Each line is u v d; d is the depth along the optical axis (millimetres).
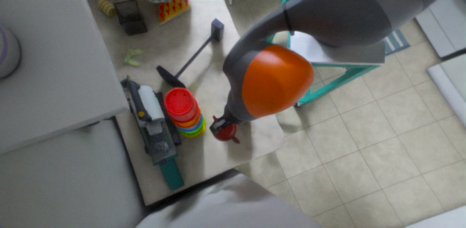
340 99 1812
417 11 318
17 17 281
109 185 624
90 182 546
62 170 472
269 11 1923
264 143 828
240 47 397
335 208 1669
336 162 1726
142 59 866
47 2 286
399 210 1686
